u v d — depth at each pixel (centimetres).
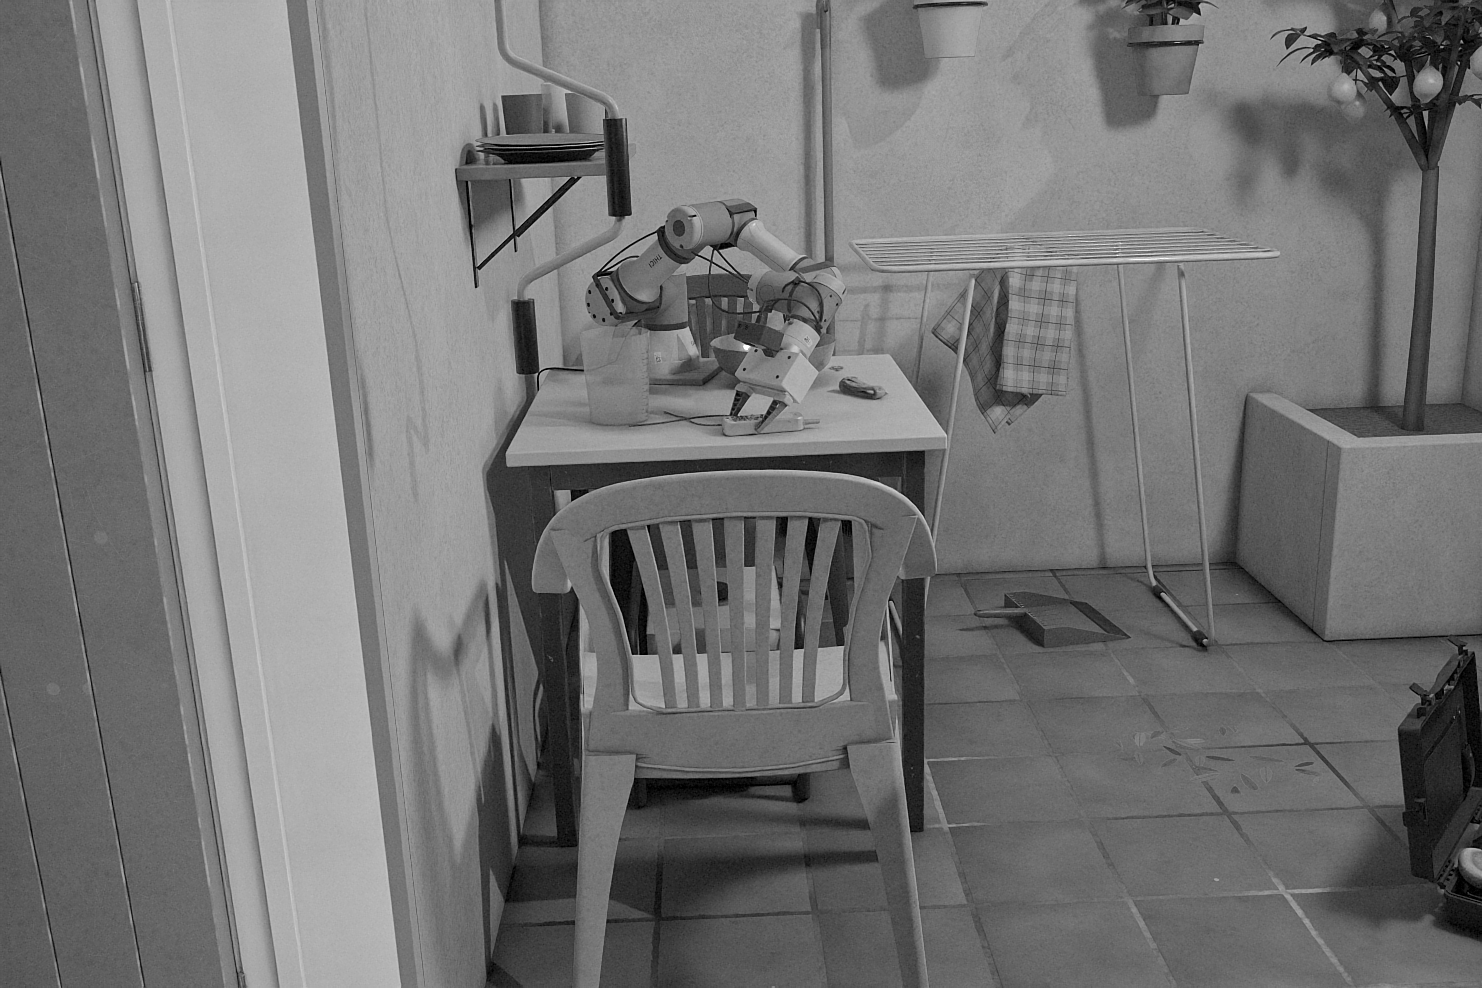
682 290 270.2
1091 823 246.4
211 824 156.0
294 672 152.7
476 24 235.5
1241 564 368.6
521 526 265.6
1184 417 362.1
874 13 332.9
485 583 222.2
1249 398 358.6
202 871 154.0
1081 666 311.3
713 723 183.1
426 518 179.0
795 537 170.9
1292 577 336.1
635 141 339.8
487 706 219.5
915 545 176.3
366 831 158.2
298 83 135.7
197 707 154.2
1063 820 247.8
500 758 230.1
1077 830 244.0
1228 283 352.7
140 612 145.5
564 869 237.7
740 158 341.5
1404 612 318.1
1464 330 357.5
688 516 168.5
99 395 139.1
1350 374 360.0
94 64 133.6
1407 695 291.3
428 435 182.4
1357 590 316.3
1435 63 309.8
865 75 336.8
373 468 152.3
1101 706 291.3
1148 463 365.3
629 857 240.6
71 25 129.6
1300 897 222.1
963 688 302.3
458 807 192.6
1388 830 240.8
